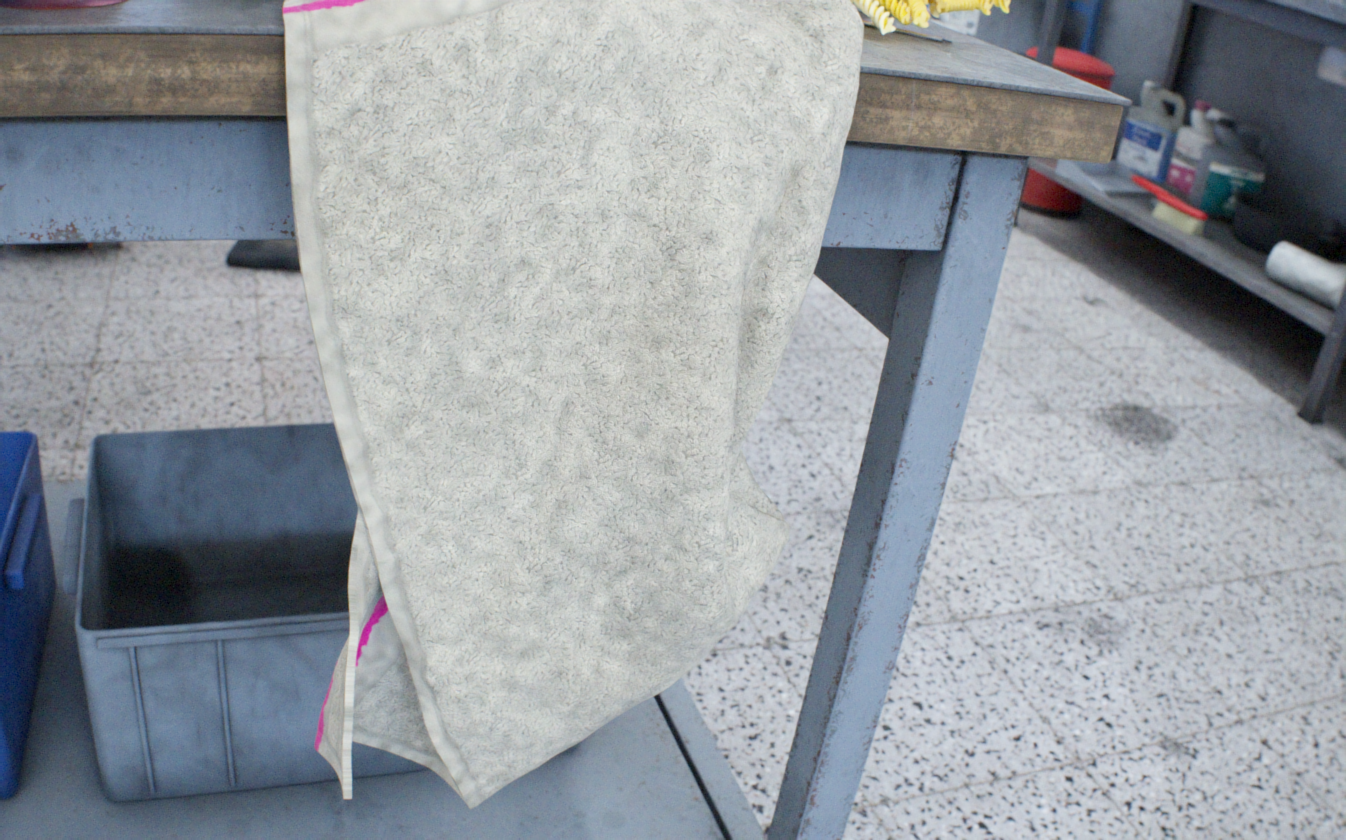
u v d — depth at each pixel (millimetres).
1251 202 3094
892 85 538
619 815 948
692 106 493
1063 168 3303
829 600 768
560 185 499
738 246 504
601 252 515
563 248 512
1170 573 1841
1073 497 2033
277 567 1158
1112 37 3876
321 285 474
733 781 1002
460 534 555
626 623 580
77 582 863
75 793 864
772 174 508
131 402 1870
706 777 1002
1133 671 1588
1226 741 1466
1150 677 1579
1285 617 1762
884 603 735
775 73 501
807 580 1693
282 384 2002
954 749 1401
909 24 715
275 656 853
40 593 996
